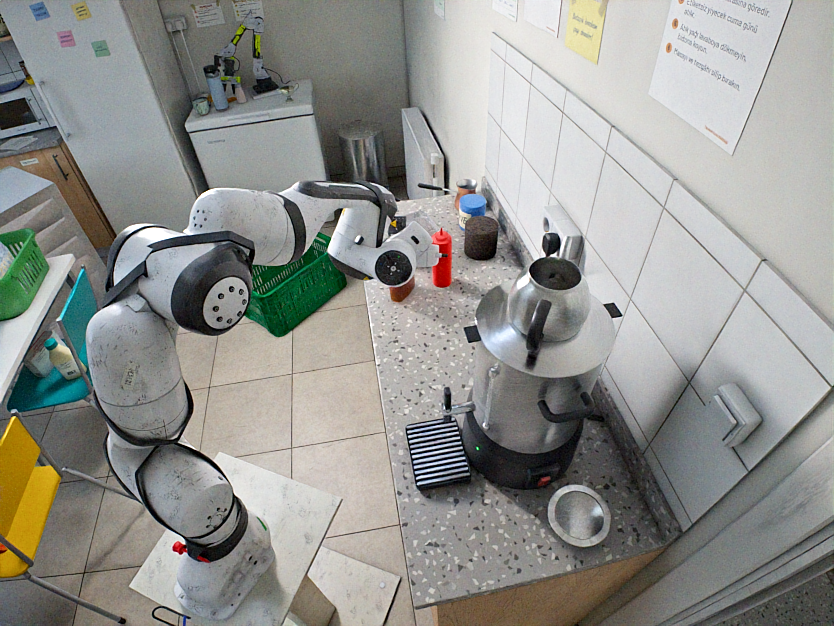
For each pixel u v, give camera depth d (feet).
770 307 1.705
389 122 10.878
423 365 3.720
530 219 4.209
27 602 5.033
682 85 1.995
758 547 1.893
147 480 2.084
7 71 8.321
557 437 2.560
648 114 2.298
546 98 3.408
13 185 7.069
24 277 5.182
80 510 5.903
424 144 7.692
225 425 6.825
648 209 2.418
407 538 2.770
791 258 1.598
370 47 9.594
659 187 2.288
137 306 1.771
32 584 5.190
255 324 8.312
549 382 2.153
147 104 7.650
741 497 2.035
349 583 5.178
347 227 2.857
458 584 2.568
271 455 6.447
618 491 2.901
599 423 3.265
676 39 1.960
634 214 2.559
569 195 3.338
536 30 3.395
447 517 2.851
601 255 3.023
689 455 2.373
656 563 2.886
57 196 7.103
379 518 5.759
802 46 1.358
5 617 4.894
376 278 2.832
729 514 2.131
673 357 2.408
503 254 4.684
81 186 8.640
